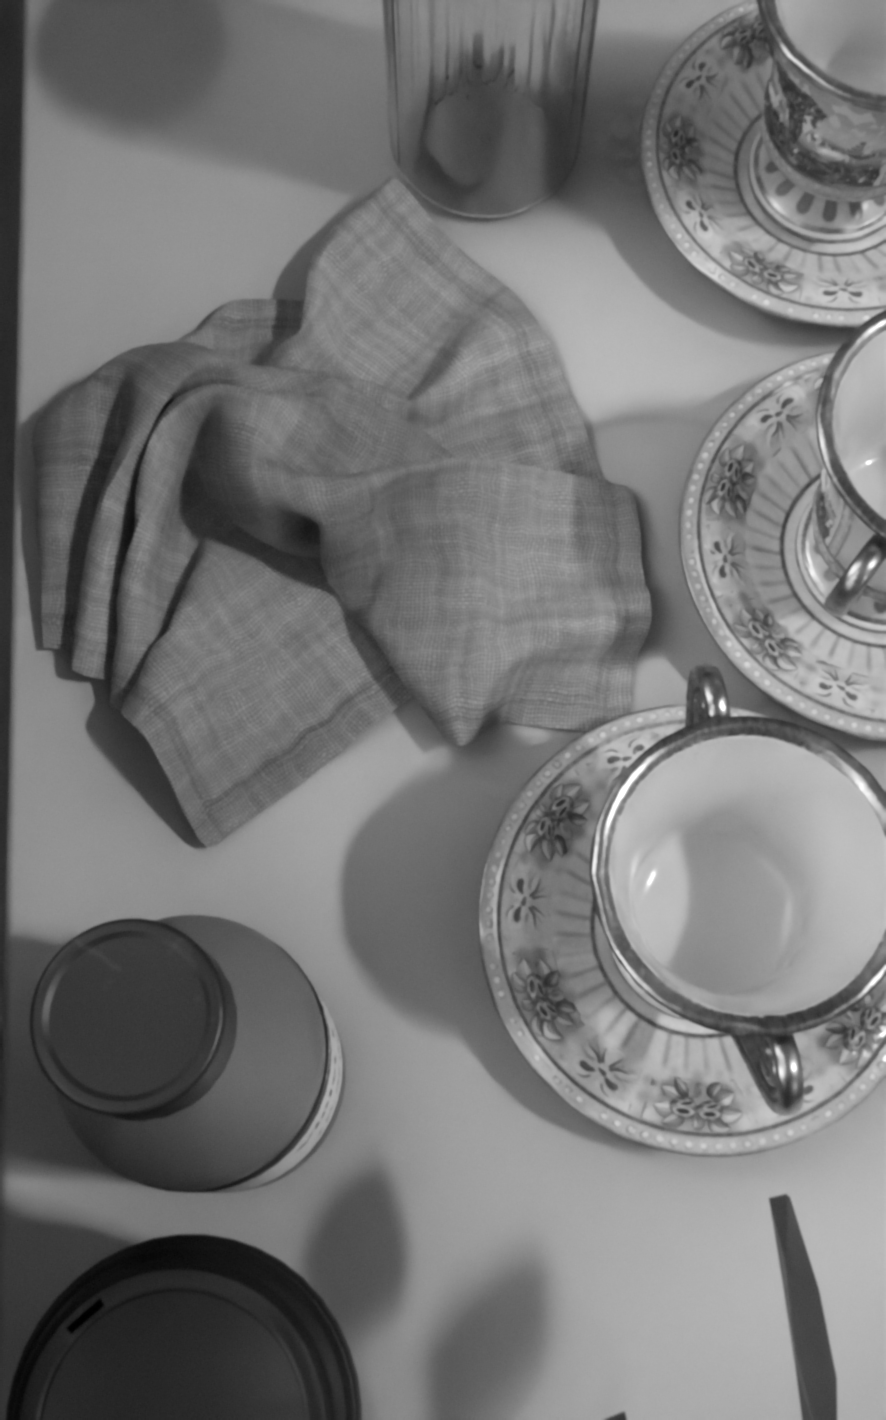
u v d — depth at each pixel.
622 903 0.360
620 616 0.444
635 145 0.503
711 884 0.408
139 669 0.442
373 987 0.430
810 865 0.390
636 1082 0.407
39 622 0.459
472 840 0.441
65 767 0.447
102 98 0.507
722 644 0.439
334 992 0.430
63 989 0.281
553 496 0.457
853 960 0.355
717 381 0.480
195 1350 0.306
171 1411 0.303
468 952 0.433
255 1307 0.306
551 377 0.478
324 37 0.514
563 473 0.459
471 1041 0.426
